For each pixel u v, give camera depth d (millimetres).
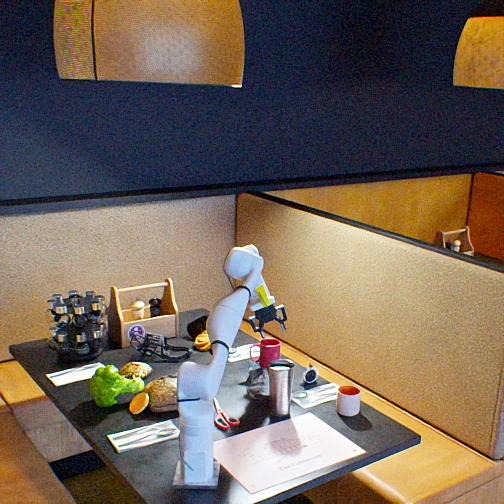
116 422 2209
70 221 3267
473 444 2715
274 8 3705
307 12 3838
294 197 4039
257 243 3681
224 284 3916
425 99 4595
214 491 1883
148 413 2274
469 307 2603
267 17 3696
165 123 3523
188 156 3658
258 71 3761
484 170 4956
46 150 3205
